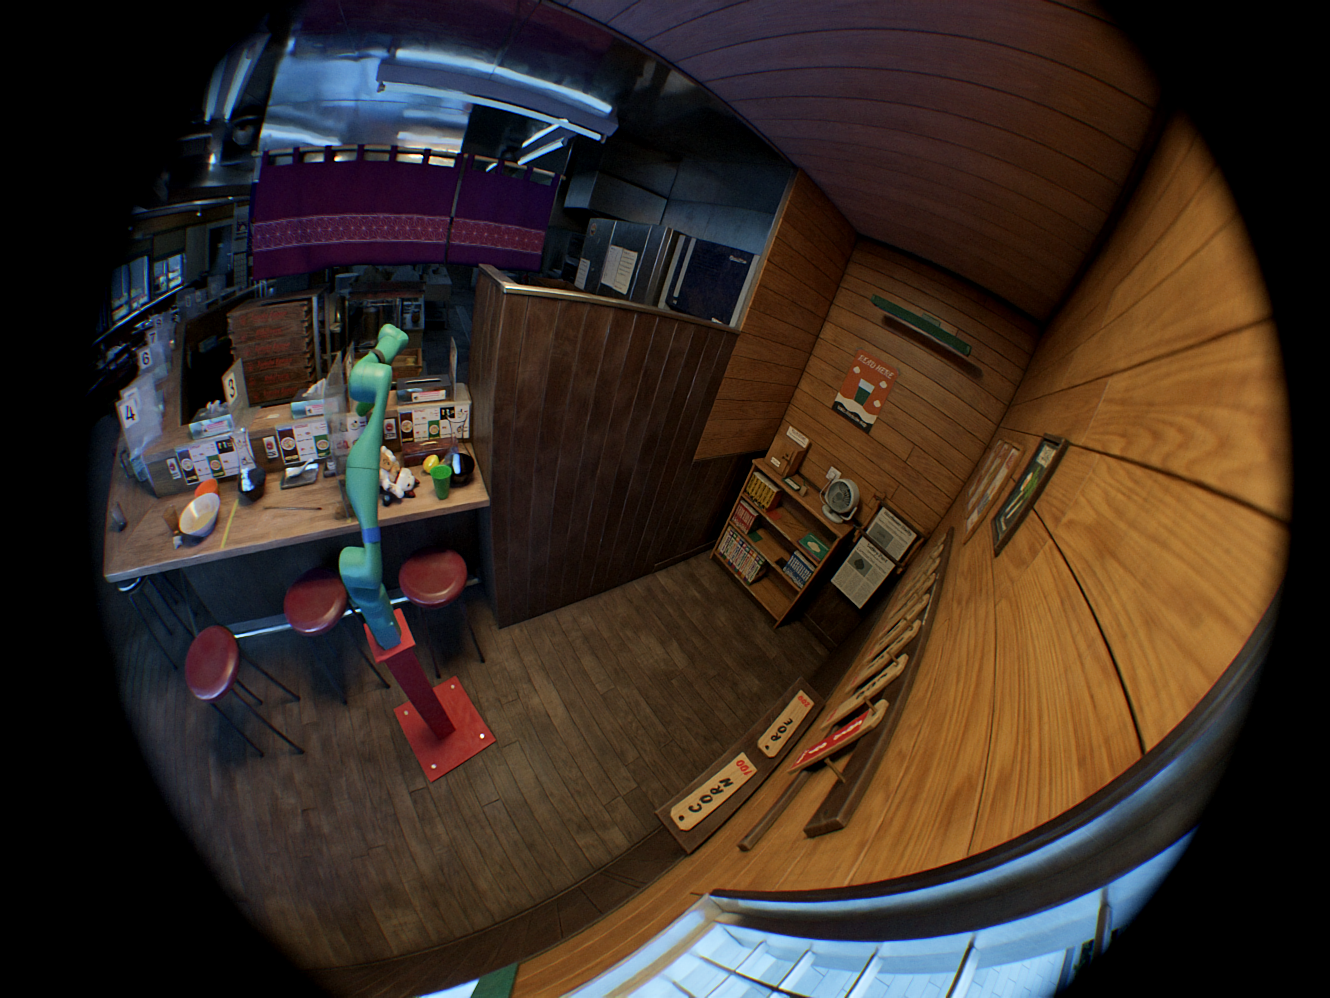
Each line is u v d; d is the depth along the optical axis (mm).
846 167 1004
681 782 1333
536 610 1789
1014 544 386
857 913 120
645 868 579
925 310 1583
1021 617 243
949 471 1626
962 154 521
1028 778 94
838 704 780
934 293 1515
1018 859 54
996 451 968
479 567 1778
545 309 970
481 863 722
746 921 204
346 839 470
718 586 2558
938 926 65
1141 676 54
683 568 2581
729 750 723
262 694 619
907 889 99
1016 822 76
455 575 1183
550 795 1091
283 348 1053
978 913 52
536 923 438
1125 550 117
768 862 276
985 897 59
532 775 1134
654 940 206
